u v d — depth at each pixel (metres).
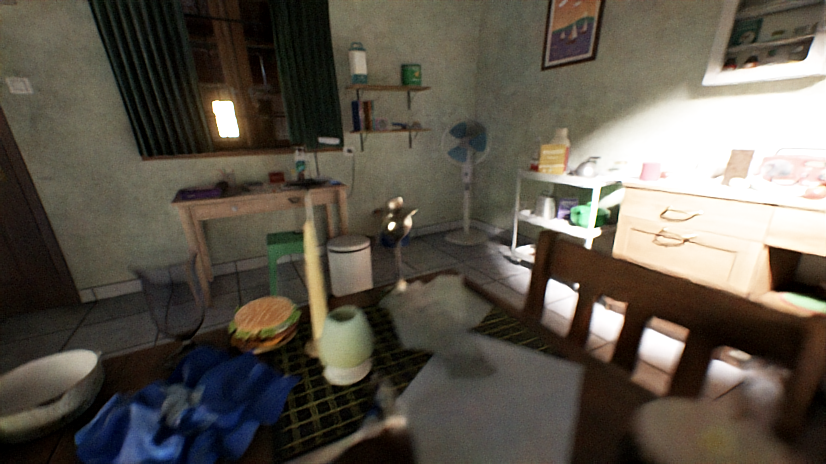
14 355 1.798
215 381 0.455
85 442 0.408
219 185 2.105
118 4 1.953
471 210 3.616
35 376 0.522
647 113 2.013
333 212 2.902
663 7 1.873
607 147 2.241
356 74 2.554
